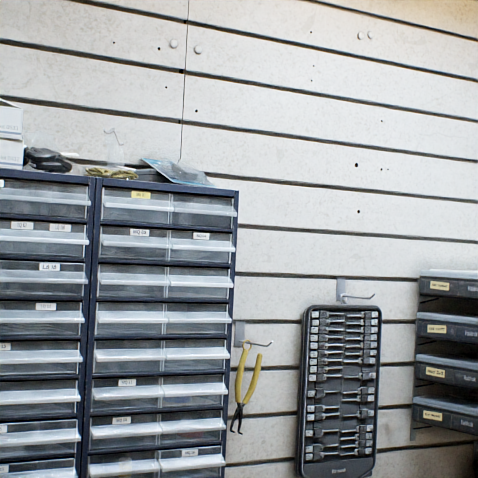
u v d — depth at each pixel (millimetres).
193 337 1914
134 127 2000
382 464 2409
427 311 2483
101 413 1806
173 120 2064
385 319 2403
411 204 2442
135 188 1847
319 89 2269
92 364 1794
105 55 1960
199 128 2088
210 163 2106
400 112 2414
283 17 2205
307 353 2236
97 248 1792
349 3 2313
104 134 1963
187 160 2073
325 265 2292
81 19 1928
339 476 2297
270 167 2195
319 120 2271
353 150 2331
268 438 2211
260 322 2204
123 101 1985
